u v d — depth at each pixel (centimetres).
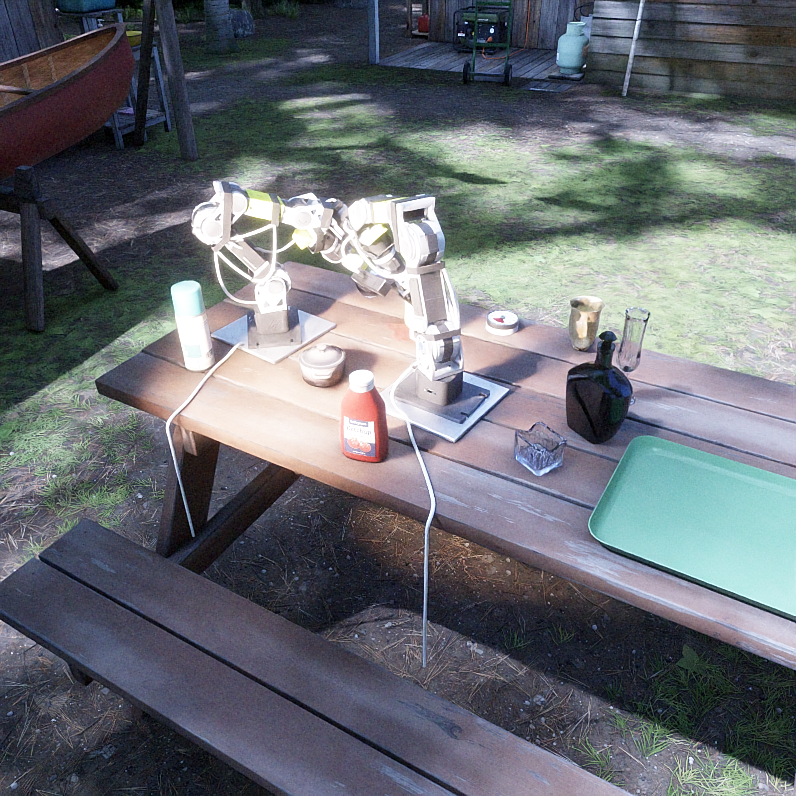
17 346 321.1
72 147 564.7
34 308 326.6
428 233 137.5
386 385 158.7
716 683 180.7
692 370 161.9
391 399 149.1
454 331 142.7
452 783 119.4
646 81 713.4
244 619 146.9
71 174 518.4
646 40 695.3
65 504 237.3
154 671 137.3
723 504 126.5
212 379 161.6
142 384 160.3
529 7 874.5
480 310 186.3
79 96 346.8
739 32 658.0
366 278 161.1
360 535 224.4
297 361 167.4
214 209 155.2
